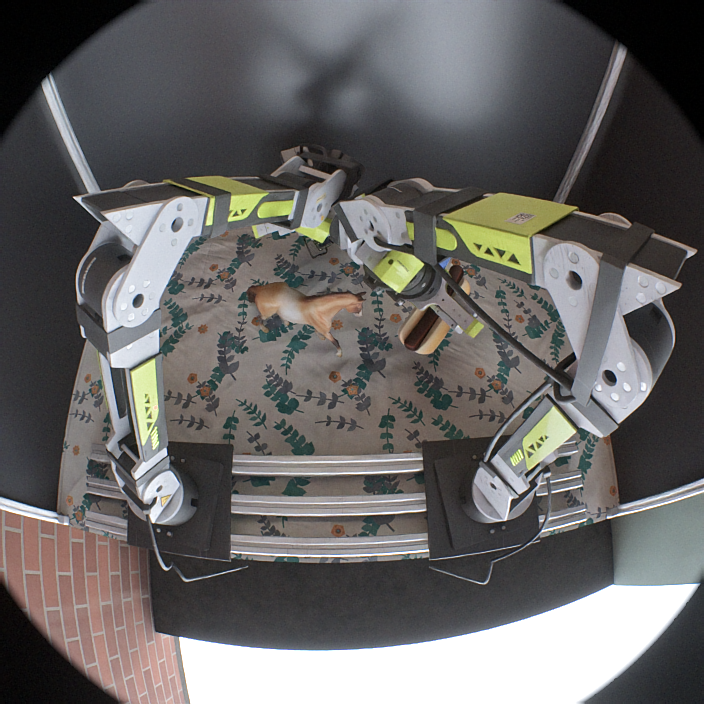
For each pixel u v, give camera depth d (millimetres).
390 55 462
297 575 1240
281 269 762
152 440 346
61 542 714
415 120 587
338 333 694
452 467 534
